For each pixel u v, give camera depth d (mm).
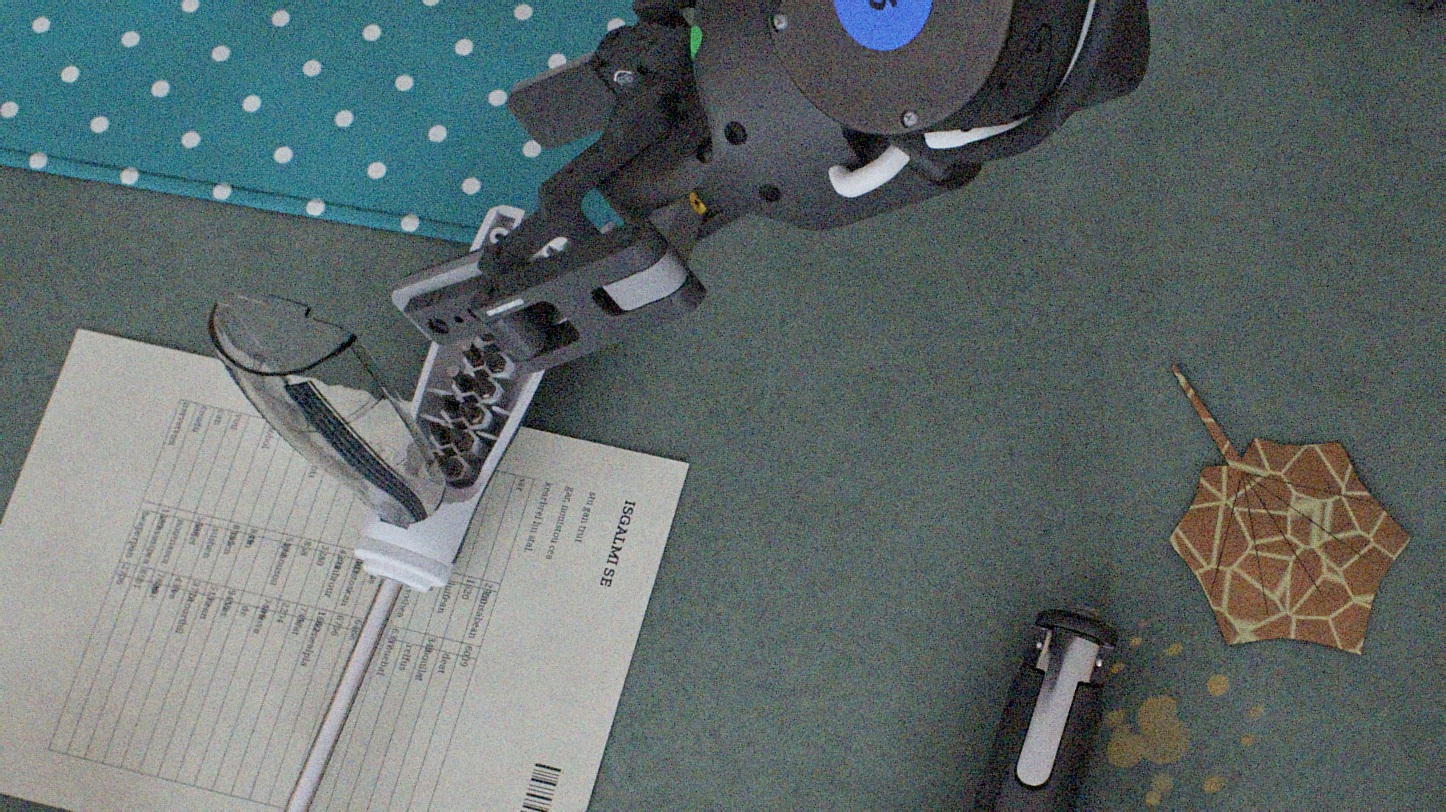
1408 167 611
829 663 574
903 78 344
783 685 573
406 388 607
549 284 422
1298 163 613
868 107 350
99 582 593
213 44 645
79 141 637
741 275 612
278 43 644
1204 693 565
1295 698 564
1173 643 570
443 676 578
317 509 596
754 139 418
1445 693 562
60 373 615
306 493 598
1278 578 573
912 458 591
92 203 632
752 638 578
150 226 629
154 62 644
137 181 632
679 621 580
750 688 573
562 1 643
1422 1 622
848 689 571
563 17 641
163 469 603
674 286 420
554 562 587
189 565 593
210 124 636
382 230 624
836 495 589
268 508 597
